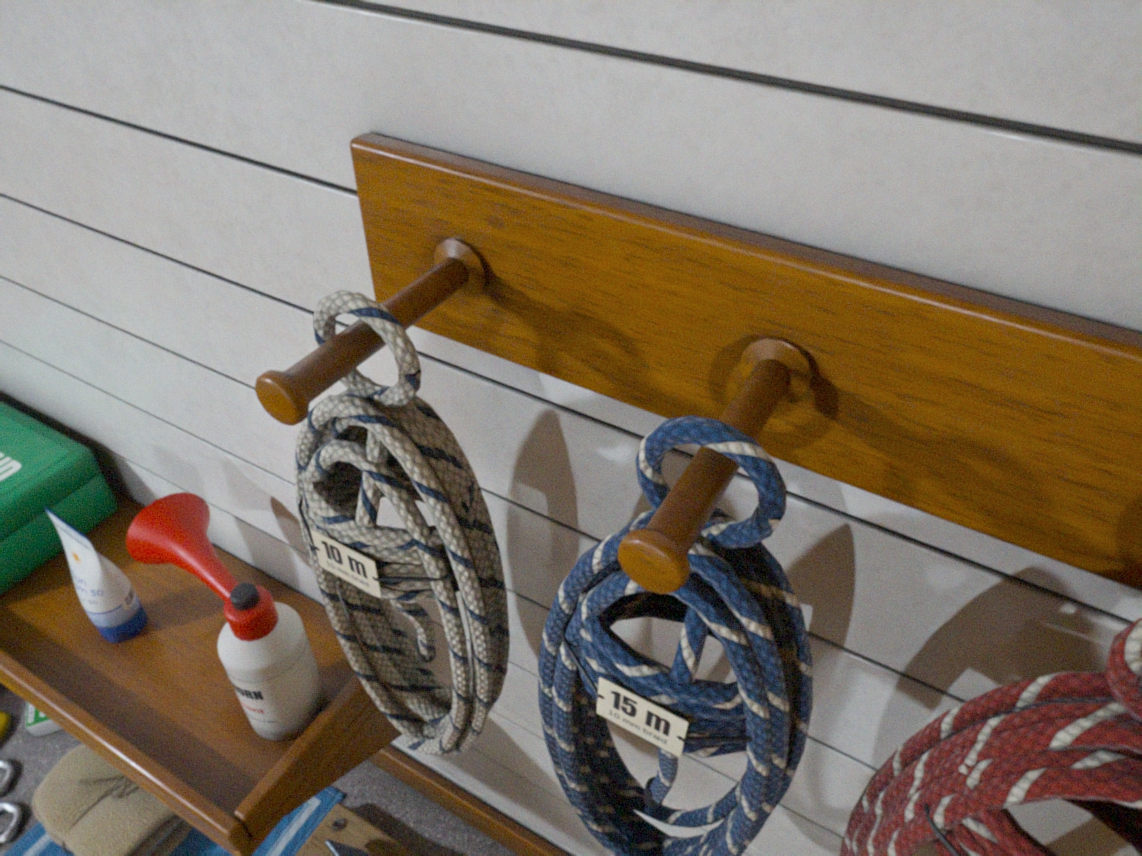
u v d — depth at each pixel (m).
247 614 0.573
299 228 0.464
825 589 0.415
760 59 0.283
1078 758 0.258
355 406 0.351
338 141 0.409
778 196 0.308
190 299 0.569
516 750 0.726
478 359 0.450
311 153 0.424
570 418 0.439
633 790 0.496
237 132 0.444
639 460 0.295
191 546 0.619
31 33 0.487
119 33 0.446
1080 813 0.414
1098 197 0.255
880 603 0.401
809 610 0.430
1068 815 0.419
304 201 0.448
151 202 0.525
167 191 0.509
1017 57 0.245
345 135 0.404
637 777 0.638
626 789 0.492
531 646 0.604
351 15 0.361
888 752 0.464
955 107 0.261
